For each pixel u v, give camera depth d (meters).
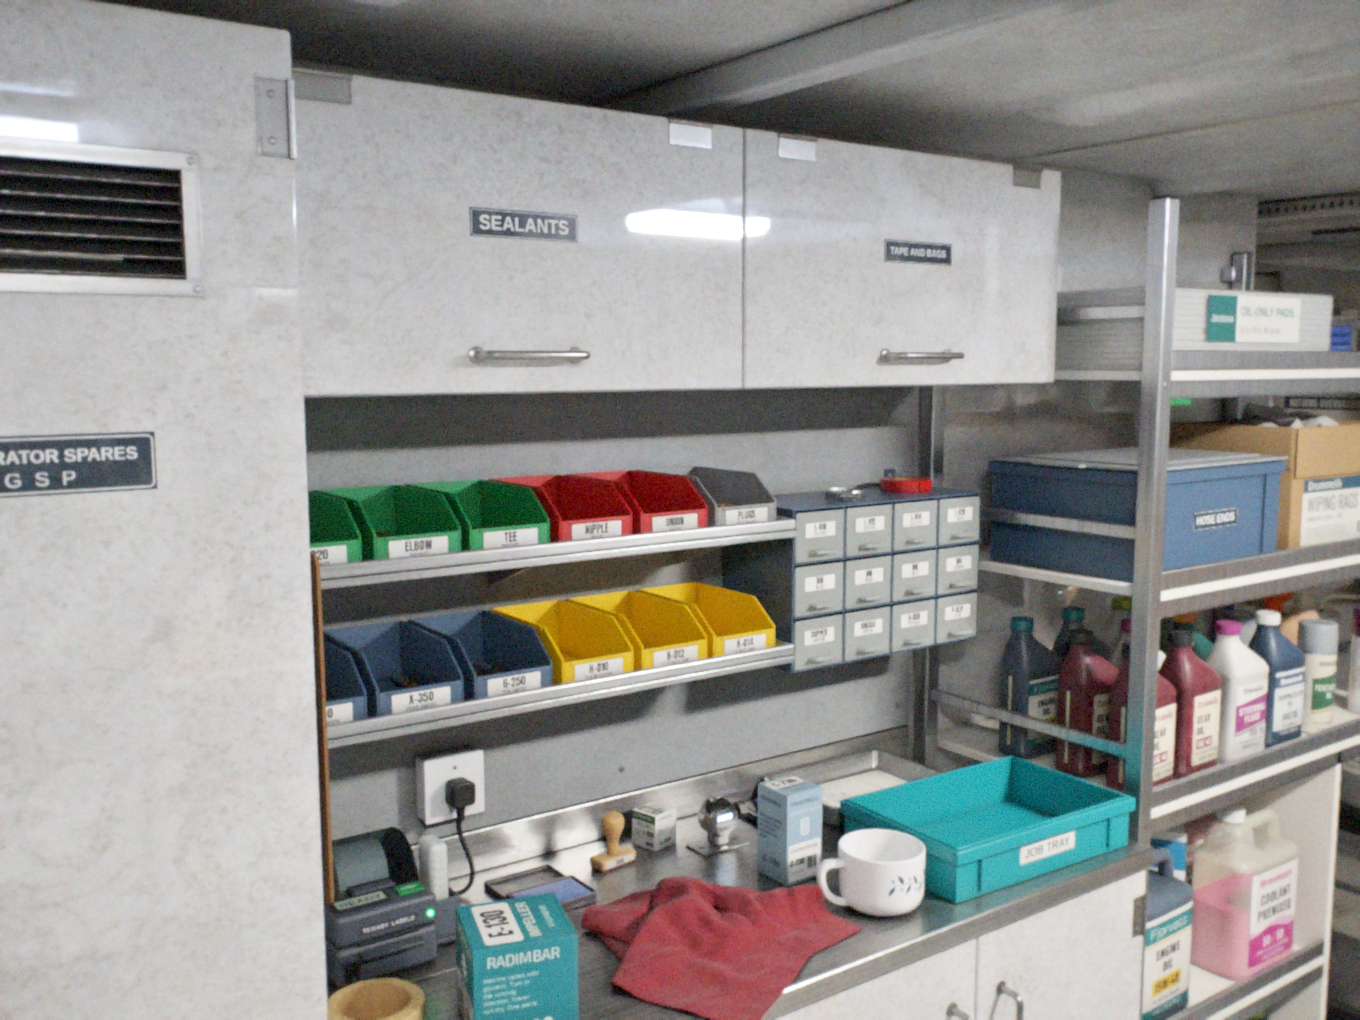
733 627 1.764
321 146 1.174
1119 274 2.389
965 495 1.972
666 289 1.420
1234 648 2.002
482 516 1.612
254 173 0.968
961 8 1.153
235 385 0.975
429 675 1.495
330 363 1.200
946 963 1.532
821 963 1.420
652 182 1.395
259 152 0.967
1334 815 2.150
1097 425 2.395
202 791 0.990
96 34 0.894
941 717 2.213
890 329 1.634
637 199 1.386
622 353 1.394
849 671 2.048
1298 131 1.910
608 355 1.383
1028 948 1.626
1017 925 1.608
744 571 1.825
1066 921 1.670
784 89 1.404
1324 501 2.163
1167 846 2.083
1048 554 1.969
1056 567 1.958
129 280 0.921
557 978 1.247
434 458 1.579
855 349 1.601
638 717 1.806
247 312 0.975
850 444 2.000
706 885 1.516
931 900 1.585
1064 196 2.272
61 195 0.894
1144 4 1.227
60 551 0.913
